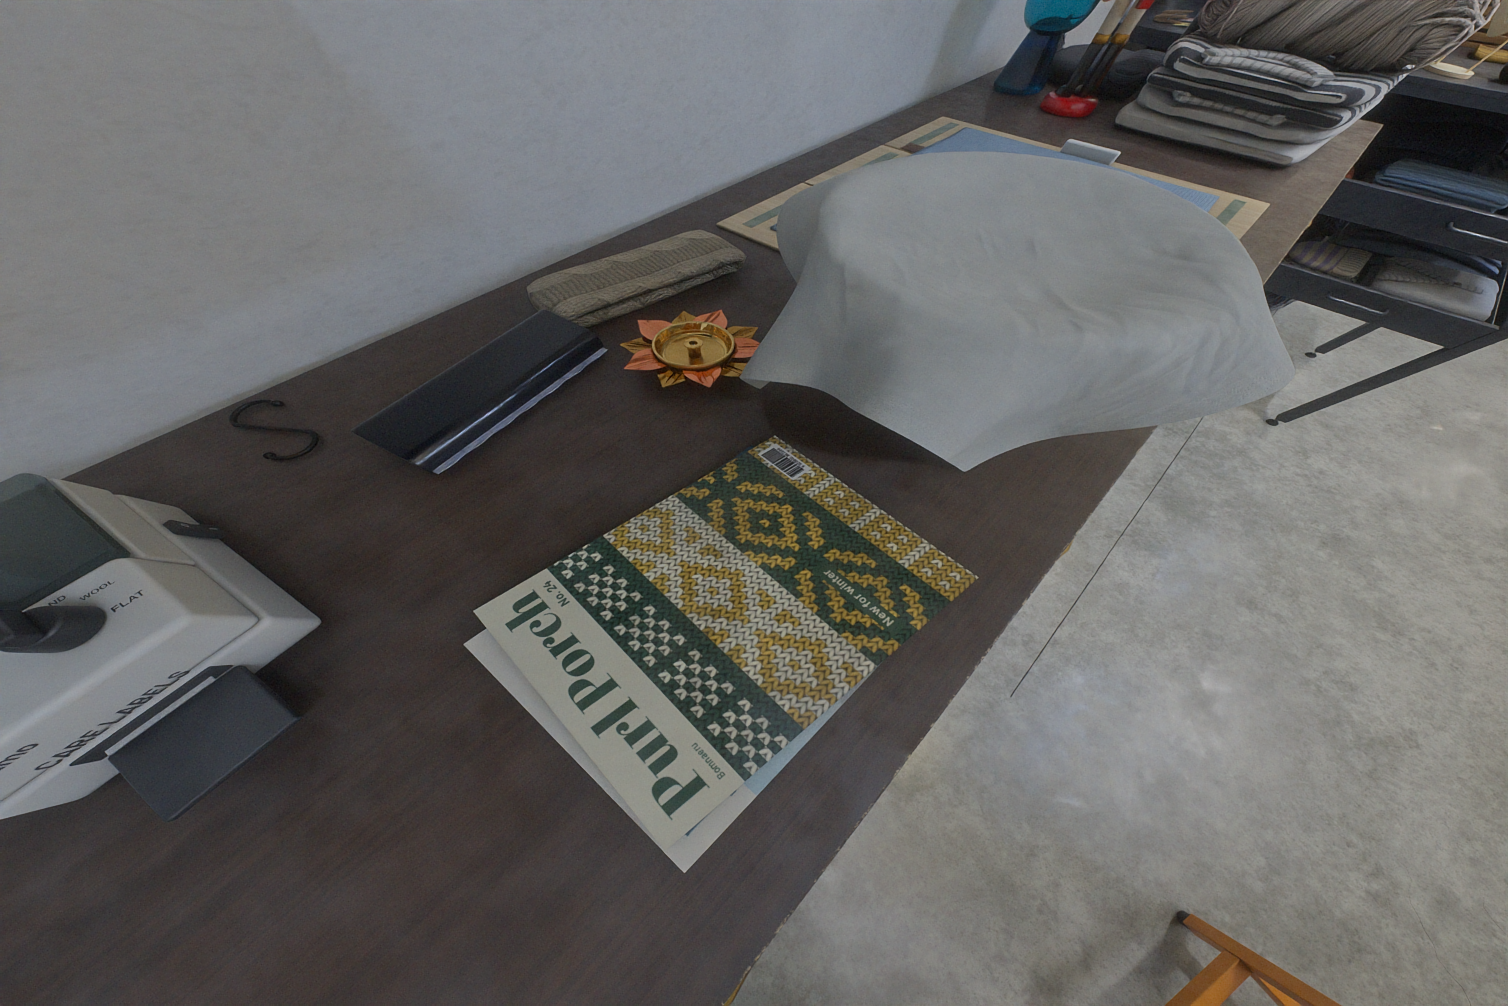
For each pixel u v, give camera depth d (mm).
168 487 340
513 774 247
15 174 261
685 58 477
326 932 213
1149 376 230
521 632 276
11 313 297
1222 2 595
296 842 230
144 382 368
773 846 232
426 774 246
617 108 466
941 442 238
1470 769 1088
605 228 563
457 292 493
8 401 324
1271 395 1739
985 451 321
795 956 900
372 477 347
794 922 926
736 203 572
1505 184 1053
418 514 331
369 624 288
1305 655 1224
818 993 873
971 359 211
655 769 240
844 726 262
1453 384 1786
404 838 232
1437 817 1037
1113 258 261
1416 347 1899
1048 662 1204
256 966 206
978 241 272
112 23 248
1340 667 1209
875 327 228
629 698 258
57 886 220
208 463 352
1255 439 1622
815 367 271
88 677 197
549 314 402
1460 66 976
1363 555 1385
